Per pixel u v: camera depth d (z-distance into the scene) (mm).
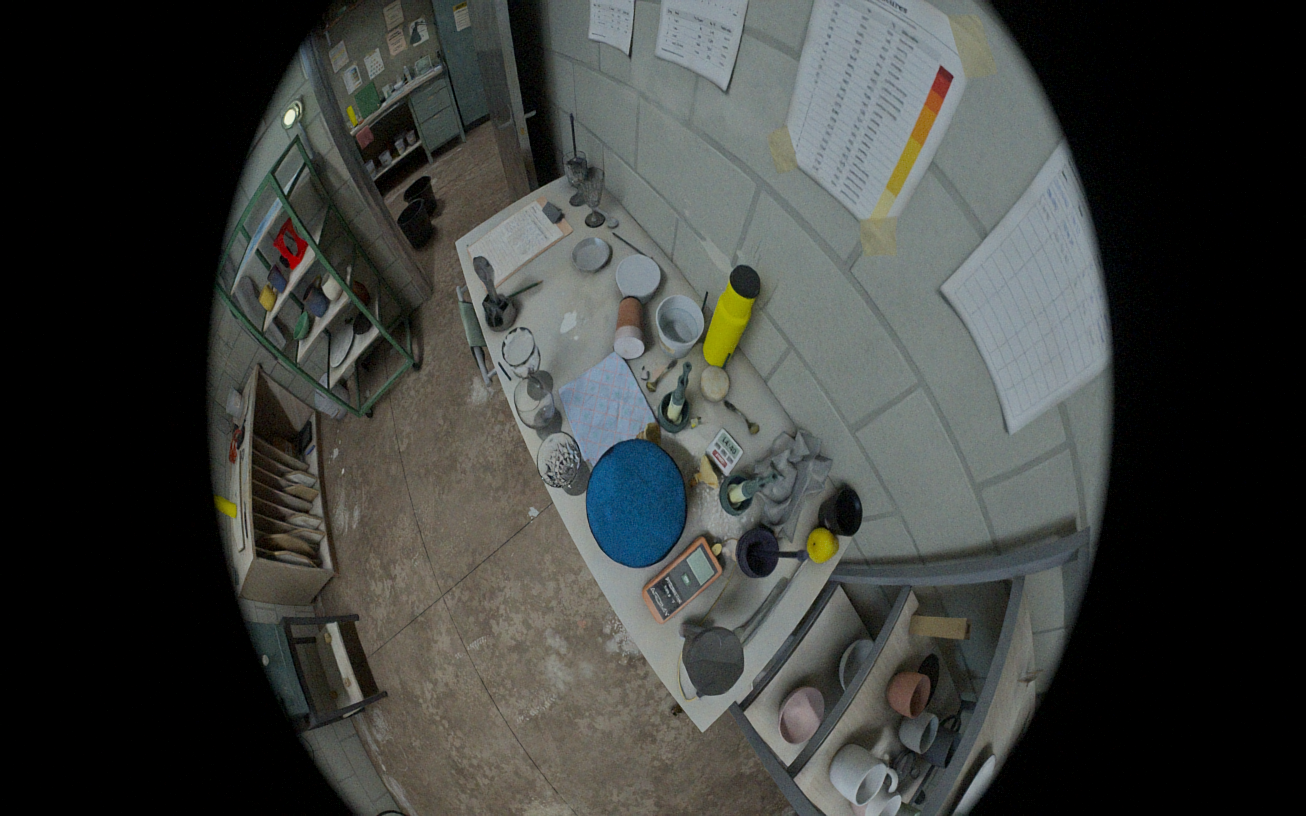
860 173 284
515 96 694
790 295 509
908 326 322
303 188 518
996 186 131
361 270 1115
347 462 1190
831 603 646
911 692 269
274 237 453
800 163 354
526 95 1068
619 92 588
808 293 469
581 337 685
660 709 1042
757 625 500
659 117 540
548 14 584
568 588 1209
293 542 631
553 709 983
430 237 1888
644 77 497
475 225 1953
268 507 524
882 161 249
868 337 396
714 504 582
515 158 1014
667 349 659
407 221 1743
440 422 1395
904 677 308
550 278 740
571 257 772
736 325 543
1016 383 179
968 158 149
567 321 697
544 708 978
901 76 167
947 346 272
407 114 1973
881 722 308
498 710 928
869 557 594
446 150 2433
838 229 360
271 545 467
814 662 586
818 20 201
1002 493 227
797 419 654
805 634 619
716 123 438
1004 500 224
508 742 869
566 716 979
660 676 453
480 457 1365
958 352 258
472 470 1336
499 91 776
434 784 623
